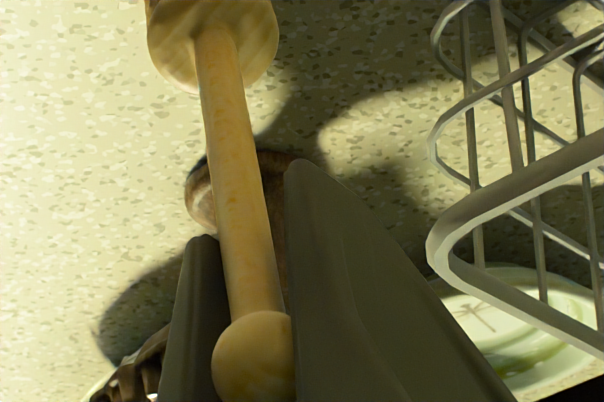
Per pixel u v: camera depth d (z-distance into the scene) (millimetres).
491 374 175
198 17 229
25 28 390
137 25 394
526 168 312
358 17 402
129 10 389
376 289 170
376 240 177
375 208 490
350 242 172
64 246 489
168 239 493
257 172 197
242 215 186
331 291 159
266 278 175
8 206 464
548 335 562
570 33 419
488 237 515
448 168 357
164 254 501
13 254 490
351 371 148
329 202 175
